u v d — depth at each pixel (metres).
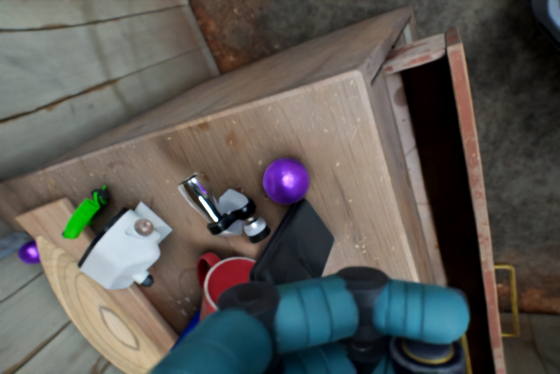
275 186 0.286
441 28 0.945
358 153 0.288
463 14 0.908
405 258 0.331
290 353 0.165
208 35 1.207
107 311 0.574
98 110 0.818
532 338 1.256
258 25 1.125
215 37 1.201
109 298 0.580
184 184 0.318
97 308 0.565
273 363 0.143
